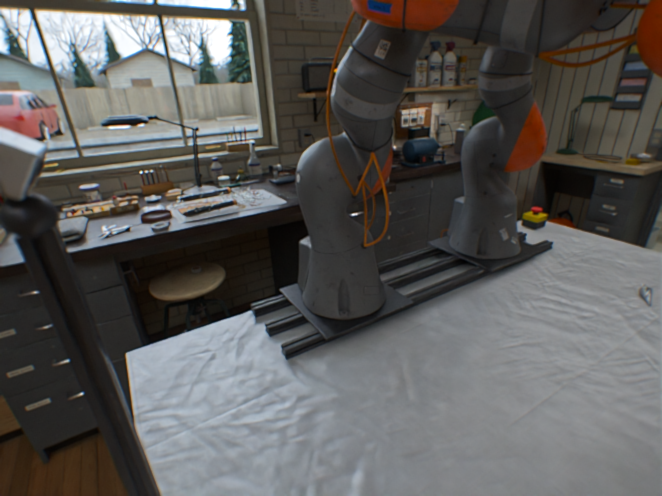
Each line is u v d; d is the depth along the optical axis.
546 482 0.583
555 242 1.419
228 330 0.982
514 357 0.845
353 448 0.650
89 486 1.393
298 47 2.111
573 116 2.771
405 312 1.027
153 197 1.788
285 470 0.618
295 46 2.103
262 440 0.672
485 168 1.174
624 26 2.452
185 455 0.650
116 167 1.827
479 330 0.941
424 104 2.713
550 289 1.108
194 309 1.765
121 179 1.874
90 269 1.306
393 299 1.024
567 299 1.055
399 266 1.269
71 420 1.459
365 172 0.798
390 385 0.781
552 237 1.464
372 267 0.961
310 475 0.608
